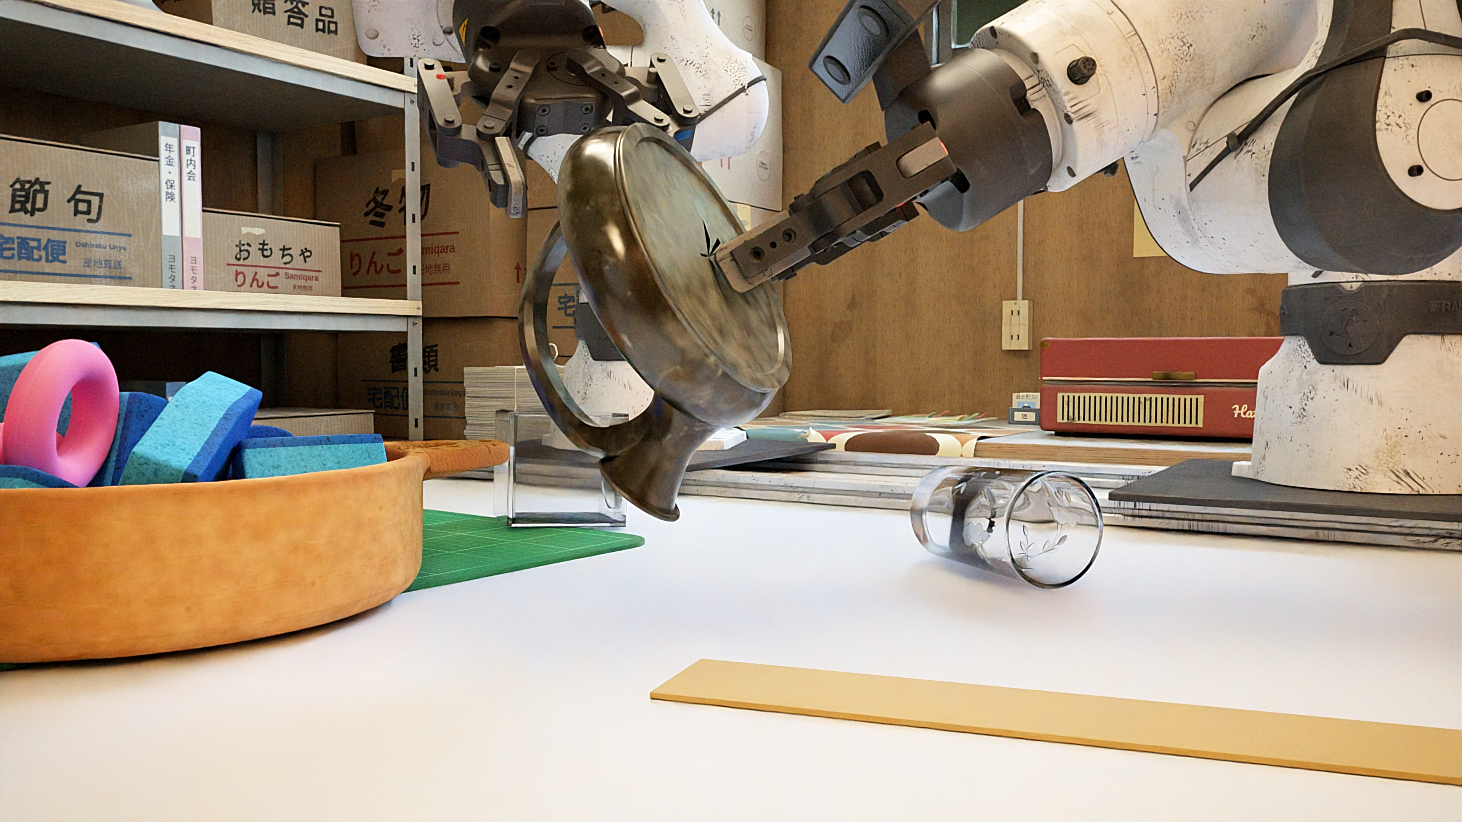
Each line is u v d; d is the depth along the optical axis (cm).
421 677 43.7
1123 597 58.1
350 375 269.3
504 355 246.7
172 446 46.7
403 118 261.2
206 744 36.3
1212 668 45.1
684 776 33.6
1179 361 171.1
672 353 46.1
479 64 61.5
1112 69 53.9
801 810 31.1
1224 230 56.7
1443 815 30.8
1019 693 40.8
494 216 240.9
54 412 52.1
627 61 111.0
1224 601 57.2
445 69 253.2
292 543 48.0
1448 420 78.5
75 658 44.4
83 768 34.2
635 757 35.1
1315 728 37.1
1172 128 57.6
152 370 236.8
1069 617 53.7
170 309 190.2
